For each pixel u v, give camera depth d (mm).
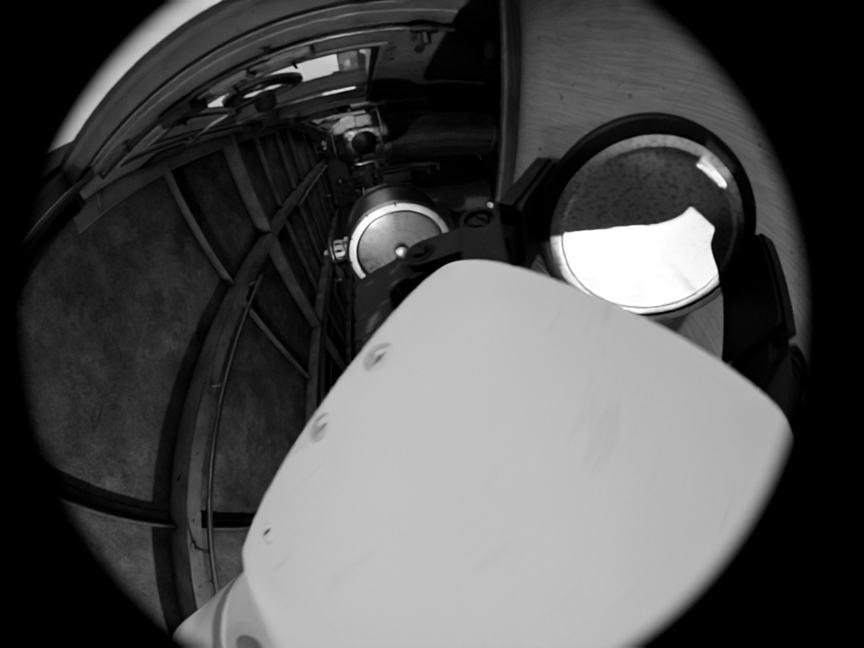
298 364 2284
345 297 5467
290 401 2016
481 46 358
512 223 63
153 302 692
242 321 1188
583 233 60
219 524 645
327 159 4887
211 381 926
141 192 534
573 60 97
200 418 772
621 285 66
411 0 145
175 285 861
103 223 338
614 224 51
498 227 58
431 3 157
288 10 105
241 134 1292
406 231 651
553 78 135
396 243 676
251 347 1588
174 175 754
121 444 336
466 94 1660
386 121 1306
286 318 2337
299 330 2633
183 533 367
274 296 2133
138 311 589
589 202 50
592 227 56
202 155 881
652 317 65
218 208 1261
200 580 262
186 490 507
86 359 269
